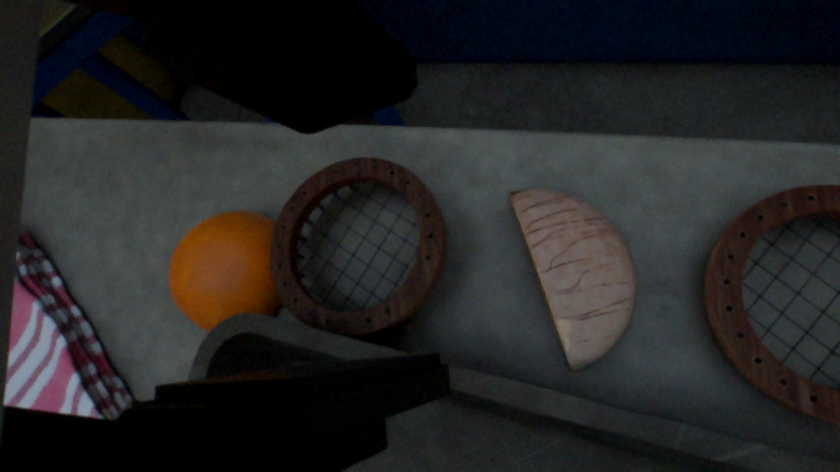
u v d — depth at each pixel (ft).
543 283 0.662
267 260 0.810
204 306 0.791
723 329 0.574
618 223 0.735
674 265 0.696
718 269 0.595
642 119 3.648
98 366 0.891
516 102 3.979
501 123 3.961
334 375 0.188
